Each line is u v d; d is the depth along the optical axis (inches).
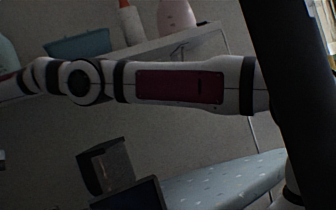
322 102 8.99
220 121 36.03
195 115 35.50
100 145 28.68
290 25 8.92
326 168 9.14
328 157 9.08
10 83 19.48
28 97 31.23
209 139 35.74
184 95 15.03
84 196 33.11
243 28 36.81
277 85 9.48
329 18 54.27
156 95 15.66
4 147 31.80
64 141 32.87
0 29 31.99
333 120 9.03
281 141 37.35
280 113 9.75
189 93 14.89
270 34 9.19
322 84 9.00
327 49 54.33
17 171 31.97
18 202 31.92
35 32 32.59
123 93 16.39
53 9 32.97
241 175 25.93
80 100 17.16
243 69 13.58
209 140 35.74
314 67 8.96
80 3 33.49
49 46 26.49
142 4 34.70
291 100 9.27
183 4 29.25
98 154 25.93
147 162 34.39
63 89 18.15
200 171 31.16
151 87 15.68
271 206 13.80
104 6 33.94
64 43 26.69
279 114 9.83
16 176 31.94
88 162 26.21
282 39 9.03
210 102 14.37
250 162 28.67
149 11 34.82
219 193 23.53
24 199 32.03
